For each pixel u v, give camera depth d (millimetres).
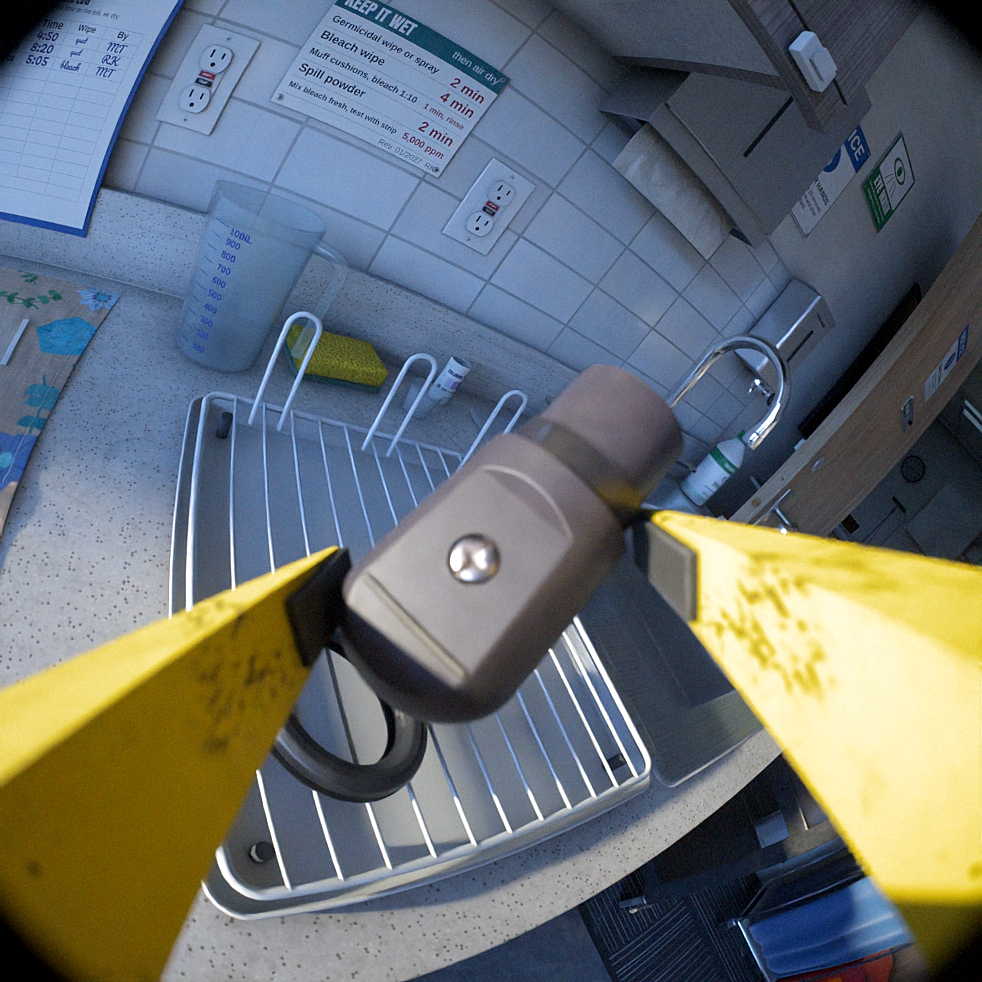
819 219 669
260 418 377
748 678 54
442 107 407
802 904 948
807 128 419
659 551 83
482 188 497
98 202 313
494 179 492
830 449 950
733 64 265
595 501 79
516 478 80
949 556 3132
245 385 409
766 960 939
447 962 163
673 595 77
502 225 542
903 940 606
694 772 375
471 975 731
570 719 346
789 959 869
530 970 796
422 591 77
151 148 315
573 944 904
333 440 423
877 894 774
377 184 455
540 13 343
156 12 195
